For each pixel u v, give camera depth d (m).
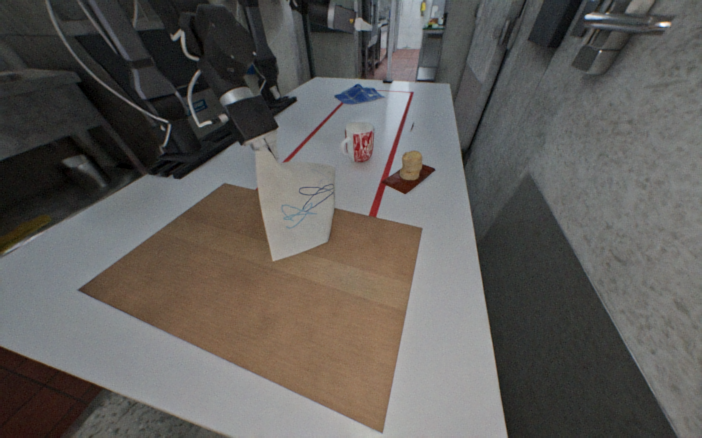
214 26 0.279
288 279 0.361
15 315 0.326
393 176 0.573
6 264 0.392
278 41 1.631
